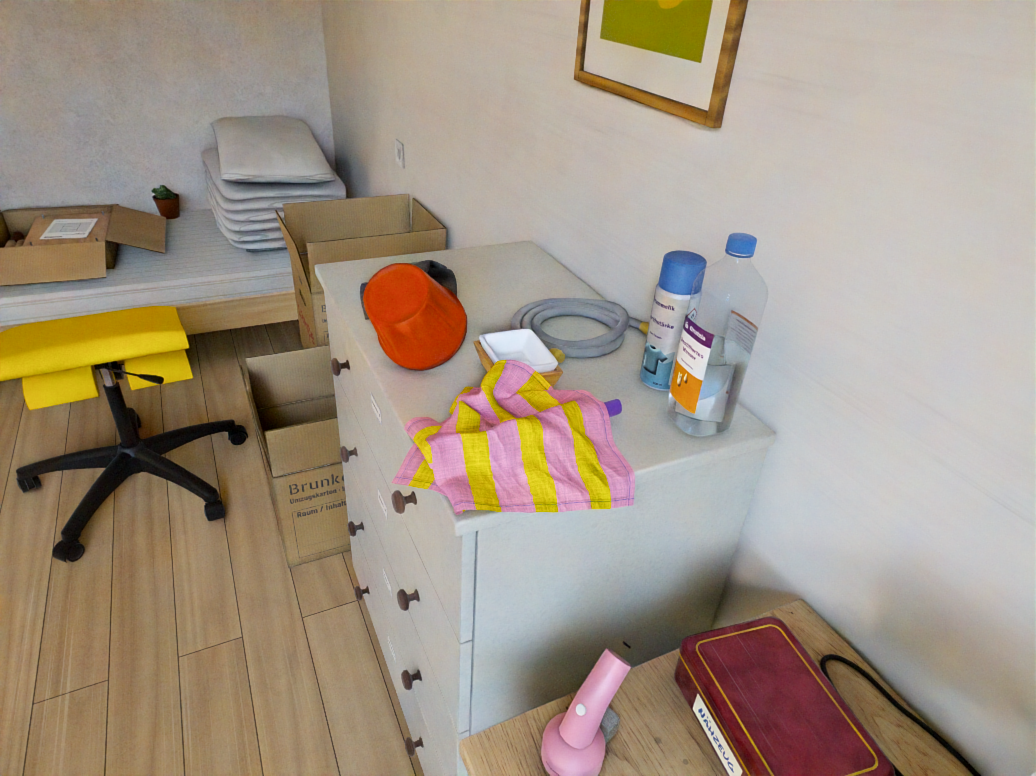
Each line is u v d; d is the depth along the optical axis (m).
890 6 0.714
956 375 0.722
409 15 2.014
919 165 0.716
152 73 2.867
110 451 2.072
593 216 1.305
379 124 2.523
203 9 2.831
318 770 1.456
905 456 0.794
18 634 1.694
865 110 0.759
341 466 1.803
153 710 1.548
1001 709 0.751
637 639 1.093
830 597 0.941
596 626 1.018
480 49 1.620
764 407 0.985
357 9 2.495
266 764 1.461
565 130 1.339
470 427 0.879
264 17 2.933
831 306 0.847
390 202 2.202
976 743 0.786
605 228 1.275
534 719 0.791
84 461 2.066
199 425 2.236
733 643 0.813
